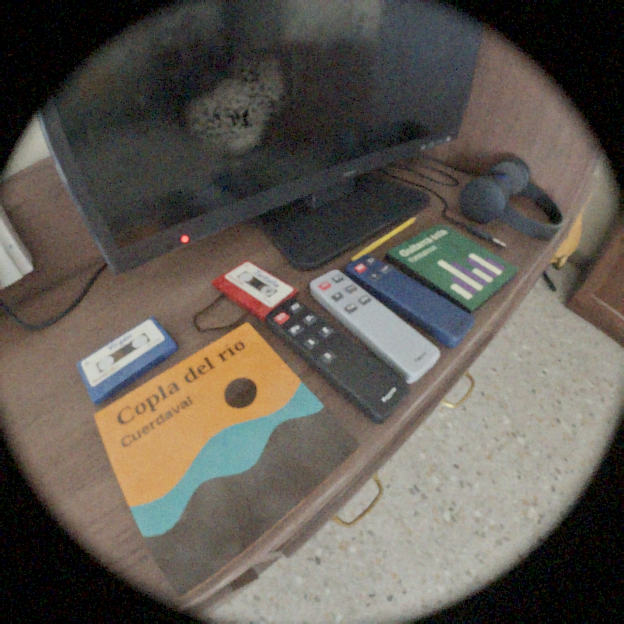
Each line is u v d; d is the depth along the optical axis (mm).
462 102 550
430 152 704
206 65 241
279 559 708
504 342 1189
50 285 393
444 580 653
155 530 198
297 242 430
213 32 226
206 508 211
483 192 462
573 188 498
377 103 406
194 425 257
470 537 725
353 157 441
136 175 260
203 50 231
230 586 200
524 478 823
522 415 968
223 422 259
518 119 515
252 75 274
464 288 366
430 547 717
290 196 405
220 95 267
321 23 281
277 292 368
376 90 390
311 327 317
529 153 533
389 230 480
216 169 311
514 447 894
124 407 267
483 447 901
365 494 822
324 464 235
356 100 379
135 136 240
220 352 311
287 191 396
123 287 390
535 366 1104
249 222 498
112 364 294
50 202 337
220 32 230
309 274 405
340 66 331
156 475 226
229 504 214
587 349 1150
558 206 493
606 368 1076
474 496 802
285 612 616
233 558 188
